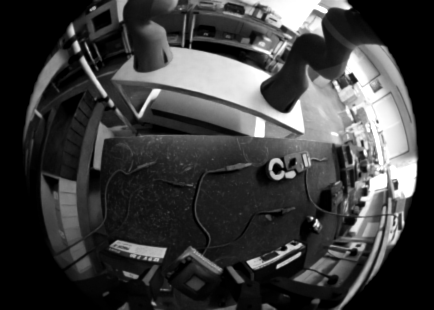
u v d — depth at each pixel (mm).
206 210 259
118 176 225
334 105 2271
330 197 316
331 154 435
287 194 318
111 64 1036
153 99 913
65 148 186
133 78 430
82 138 294
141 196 230
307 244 221
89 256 140
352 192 454
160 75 467
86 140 312
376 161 1096
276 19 845
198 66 530
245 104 527
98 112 380
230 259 235
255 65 1616
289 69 389
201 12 680
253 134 930
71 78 731
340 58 163
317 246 299
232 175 294
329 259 255
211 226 251
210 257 227
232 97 520
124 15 129
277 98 521
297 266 194
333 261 222
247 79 582
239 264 235
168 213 237
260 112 537
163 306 83
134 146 253
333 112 2087
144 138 264
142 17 187
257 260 224
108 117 900
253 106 536
